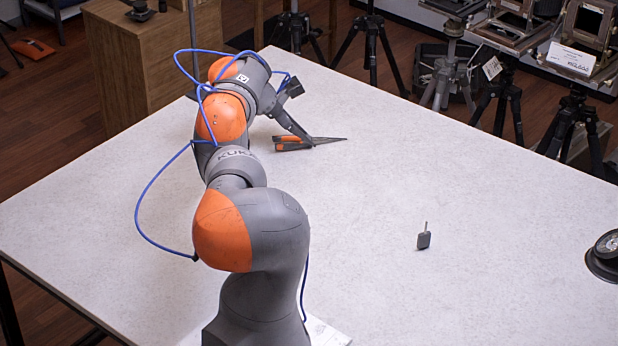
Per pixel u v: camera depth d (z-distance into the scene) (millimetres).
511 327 2066
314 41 3894
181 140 2662
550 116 4423
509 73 3084
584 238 2323
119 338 2090
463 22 3311
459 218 2383
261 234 1686
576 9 2727
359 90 2904
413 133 2706
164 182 2496
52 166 4041
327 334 2025
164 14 3539
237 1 5418
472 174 2542
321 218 2376
